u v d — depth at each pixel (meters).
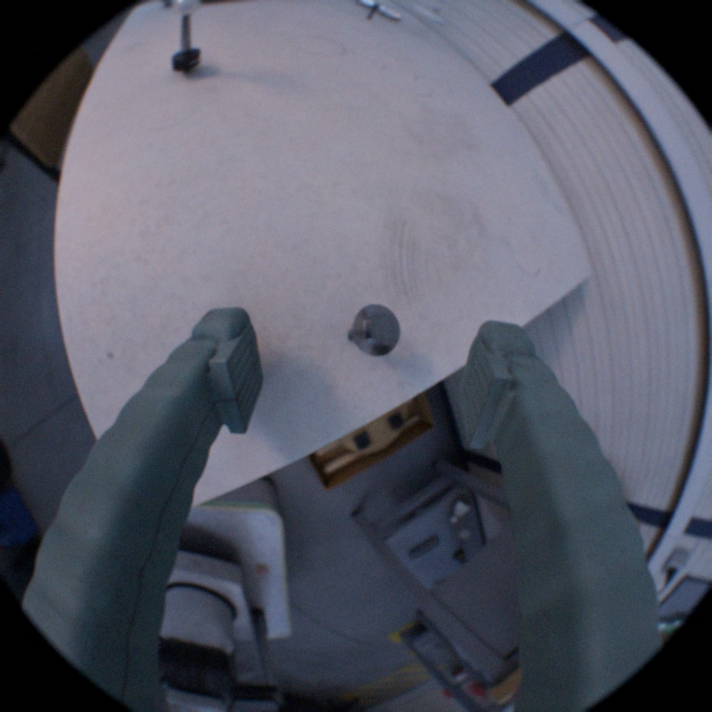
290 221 0.163
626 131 0.146
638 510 0.335
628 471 0.379
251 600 0.537
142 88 0.095
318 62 0.164
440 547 0.887
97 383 0.114
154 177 0.123
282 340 0.162
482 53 0.251
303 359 0.167
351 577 0.955
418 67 0.218
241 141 0.146
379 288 0.186
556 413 0.071
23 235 0.365
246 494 0.631
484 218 0.232
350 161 0.179
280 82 0.152
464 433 1.044
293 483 0.880
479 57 0.266
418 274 0.199
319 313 0.171
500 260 0.238
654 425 0.305
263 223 0.156
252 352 0.121
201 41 0.104
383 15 0.204
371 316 0.141
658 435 0.293
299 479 0.889
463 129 0.234
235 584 0.413
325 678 0.867
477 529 0.966
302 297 0.167
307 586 0.879
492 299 0.230
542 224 0.282
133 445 0.052
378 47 0.195
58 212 0.086
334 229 0.174
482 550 0.554
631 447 0.371
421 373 0.198
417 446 1.067
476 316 0.221
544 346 0.566
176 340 0.137
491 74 0.285
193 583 0.373
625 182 0.215
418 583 0.528
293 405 0.164
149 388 0.076
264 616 0.540
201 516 0.514
